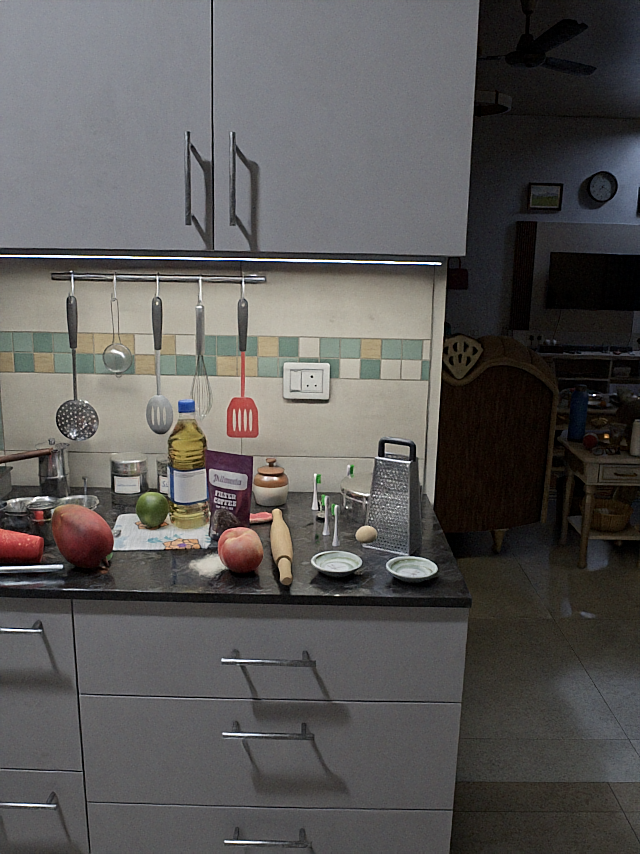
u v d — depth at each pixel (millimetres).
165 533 1614
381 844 1482
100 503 1799
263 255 1526
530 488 3583
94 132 1416
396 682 1399
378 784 1450
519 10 4144
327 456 1903
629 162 7348
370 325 1829
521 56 3820
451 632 1375
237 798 1458
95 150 1424
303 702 1409
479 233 7510
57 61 1387
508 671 2706
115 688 1404
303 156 1426
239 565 1393
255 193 1441
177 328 1831
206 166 1430
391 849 1485
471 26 1372
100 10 1367
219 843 1483
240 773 1445
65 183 1437
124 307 1820
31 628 1336
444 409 3361
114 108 1406
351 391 1866
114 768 1444
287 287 1808
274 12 1368
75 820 1472
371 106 1405
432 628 1374
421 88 1397
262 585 1381
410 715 1415
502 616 3120
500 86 6087
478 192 7420
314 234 1458
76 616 1370
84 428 1818
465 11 1366
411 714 1414
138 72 1392
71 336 1769
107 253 1526
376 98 1402
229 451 1901
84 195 1442
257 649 1384
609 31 4472
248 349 1843
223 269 1799
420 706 1411
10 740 1431
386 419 1881
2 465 1911
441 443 3401
